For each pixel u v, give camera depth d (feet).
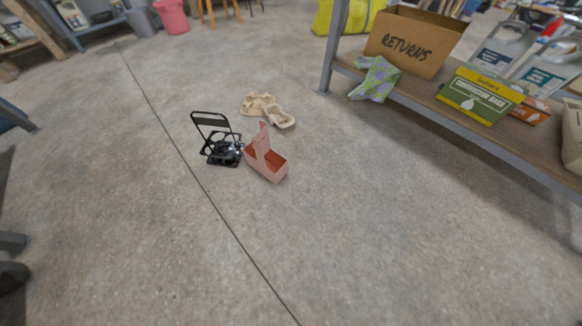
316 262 1.806
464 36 6.229
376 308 1.562
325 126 3.021
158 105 3.412
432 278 1.692
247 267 1.776
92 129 3.026
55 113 3.372
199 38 5.620
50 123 3.173
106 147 2.753
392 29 2.541
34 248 1.783
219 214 2.123
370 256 1.834
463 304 1.544
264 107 3.060
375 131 2.955
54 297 1.518
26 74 4.746
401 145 2.771
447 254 1.822
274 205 2.180
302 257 1.835
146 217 2.069
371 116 3.187
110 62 4.782
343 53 3.267
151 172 2.460
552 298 1.511
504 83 1.738
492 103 1.863
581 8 6.593
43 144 2.817
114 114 3.275
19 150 2.737
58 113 3.367
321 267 1.778
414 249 1.865
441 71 2.821
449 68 2.904
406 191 2.288
